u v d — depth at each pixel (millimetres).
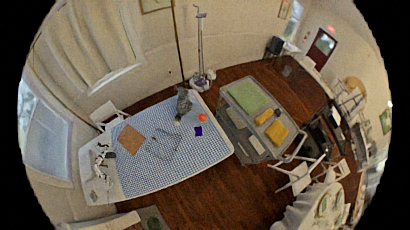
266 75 2421
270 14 1469
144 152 798
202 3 1021
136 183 661
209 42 1725
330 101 2163
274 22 1711
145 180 683
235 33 1727
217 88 2127
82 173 543
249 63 2644
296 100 2052
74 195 351
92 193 486
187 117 965
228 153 811
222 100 1981
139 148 812
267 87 2198
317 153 1234
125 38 733
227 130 1514
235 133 1109
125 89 1607
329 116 811
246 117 845
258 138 763
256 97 942
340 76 1532
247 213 1045
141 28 981
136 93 1817
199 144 848
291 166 1342
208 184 1298
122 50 808
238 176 1344
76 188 441
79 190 487
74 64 467
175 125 926
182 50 1632
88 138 1175
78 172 641
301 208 562
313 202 470
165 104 1034
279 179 1262
